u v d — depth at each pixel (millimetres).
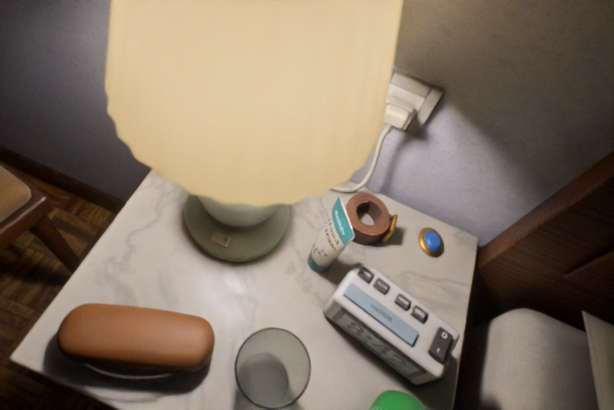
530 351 552
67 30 625
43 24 635
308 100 248
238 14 208
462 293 569
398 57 460
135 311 441
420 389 494
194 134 263
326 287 534
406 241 593
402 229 602
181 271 508
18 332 935
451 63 442
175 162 286
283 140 267
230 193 294
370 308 455
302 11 210
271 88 237
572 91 419
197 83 239
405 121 478
